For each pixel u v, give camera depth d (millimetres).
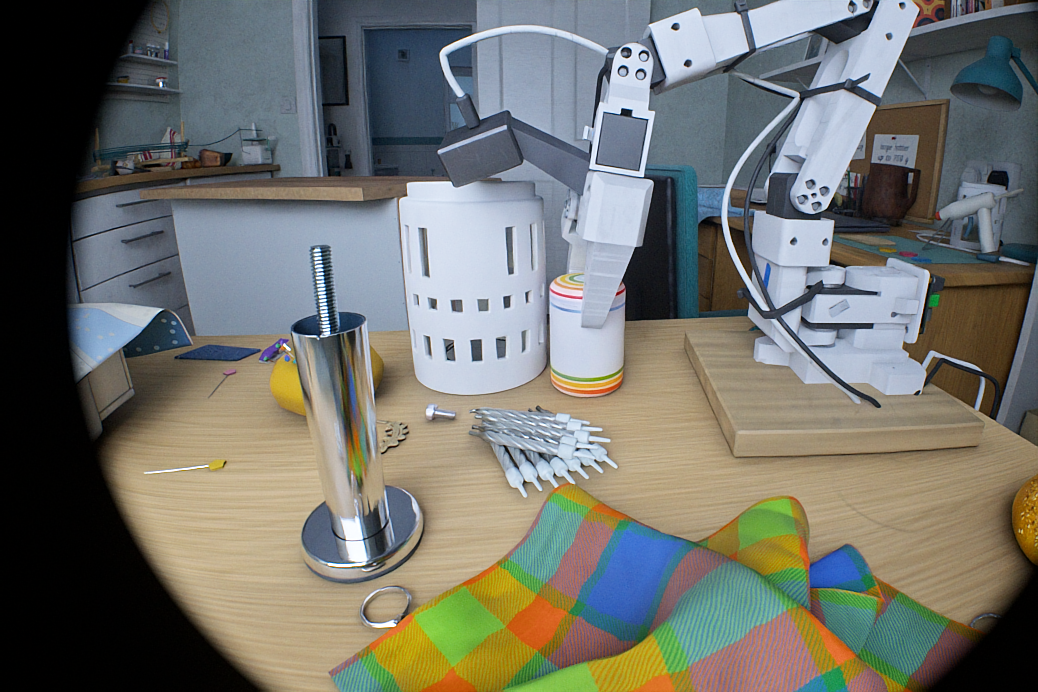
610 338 310
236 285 1315
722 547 170
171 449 236
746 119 2437
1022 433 726
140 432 247
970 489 217
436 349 312
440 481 231
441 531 198
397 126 5779
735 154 2584
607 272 271
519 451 248
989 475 226
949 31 982
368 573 167
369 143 3745
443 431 276
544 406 306
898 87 1390
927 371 770
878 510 208
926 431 248
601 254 263
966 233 837
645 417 295
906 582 166
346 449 166
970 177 1096
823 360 299
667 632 105
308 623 147
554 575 170
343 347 157
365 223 1089
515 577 174
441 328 307
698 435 276
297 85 2263
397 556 175
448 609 154
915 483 226
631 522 172
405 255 312
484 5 2250
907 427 249
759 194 2103
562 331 310
